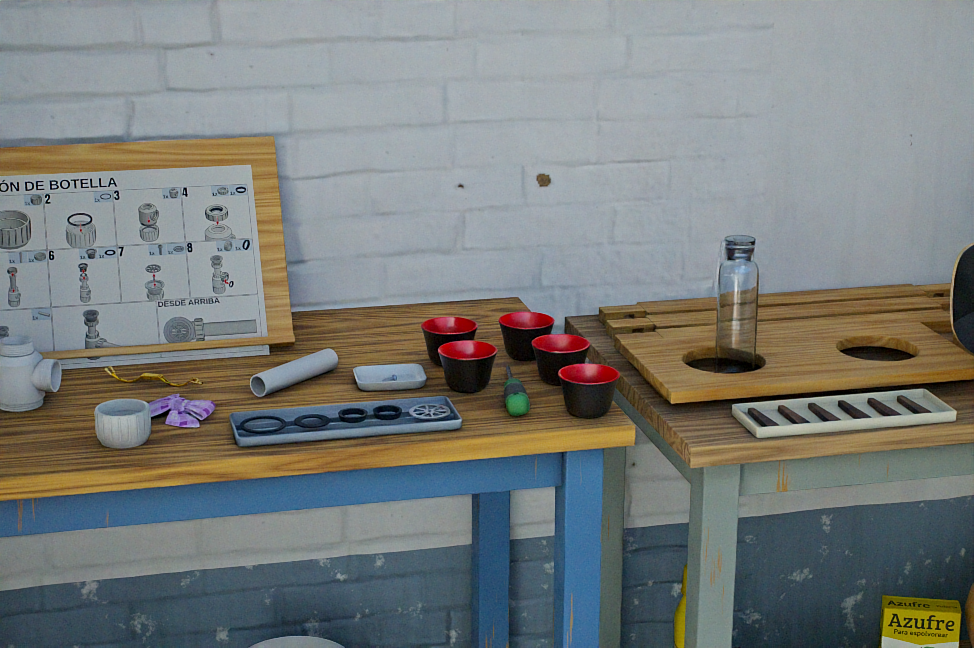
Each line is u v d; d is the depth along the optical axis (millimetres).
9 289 2741
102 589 3080
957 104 3196
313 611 3184
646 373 2770
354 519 3154
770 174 3148
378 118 2952
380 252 3020
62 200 2793
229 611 3145
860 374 2743
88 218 2794
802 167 3160
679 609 3095
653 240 3132
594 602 2621
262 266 2838
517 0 2951
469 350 2677
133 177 2825
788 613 3423
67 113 2831
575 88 3020
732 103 3090
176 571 3102
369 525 3164
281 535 3128
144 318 2772
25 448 2421
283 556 3140
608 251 3117
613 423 2521
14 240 2762
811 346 2870
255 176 2868
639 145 3074
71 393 2627
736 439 2579
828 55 3110
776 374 2741
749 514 3338
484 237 3057
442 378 2697
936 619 3143
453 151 3002
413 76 2950
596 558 2600
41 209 2783
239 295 2812
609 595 3214
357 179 2974
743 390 2690
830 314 3079
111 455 2399
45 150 2807
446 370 2627
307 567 3156
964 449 2714
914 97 3173
